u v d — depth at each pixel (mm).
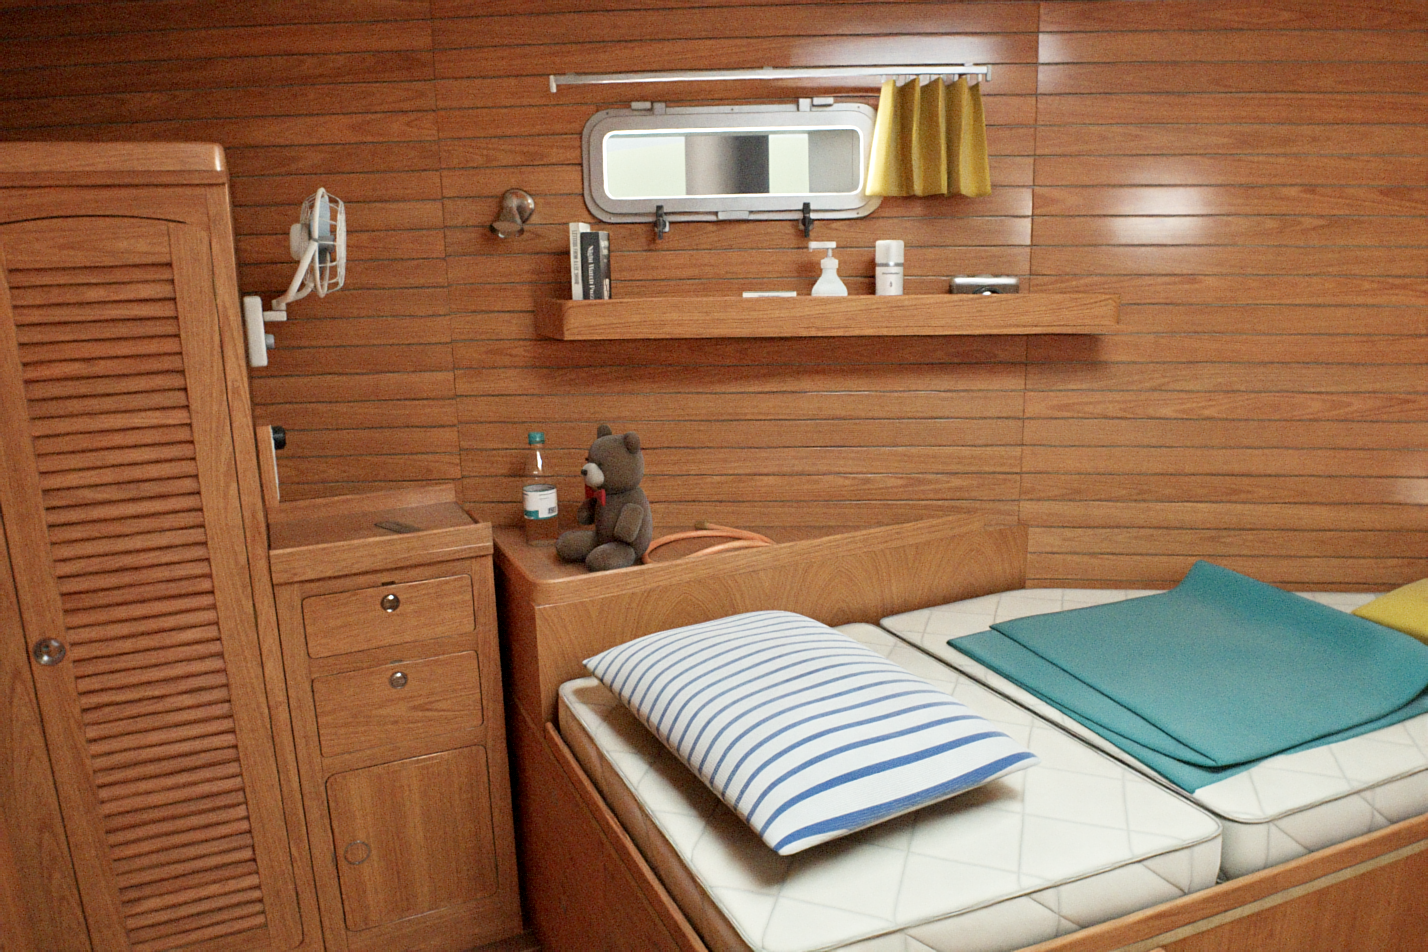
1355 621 1533
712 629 1410
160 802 1529
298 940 1668
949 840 1104
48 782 1446
